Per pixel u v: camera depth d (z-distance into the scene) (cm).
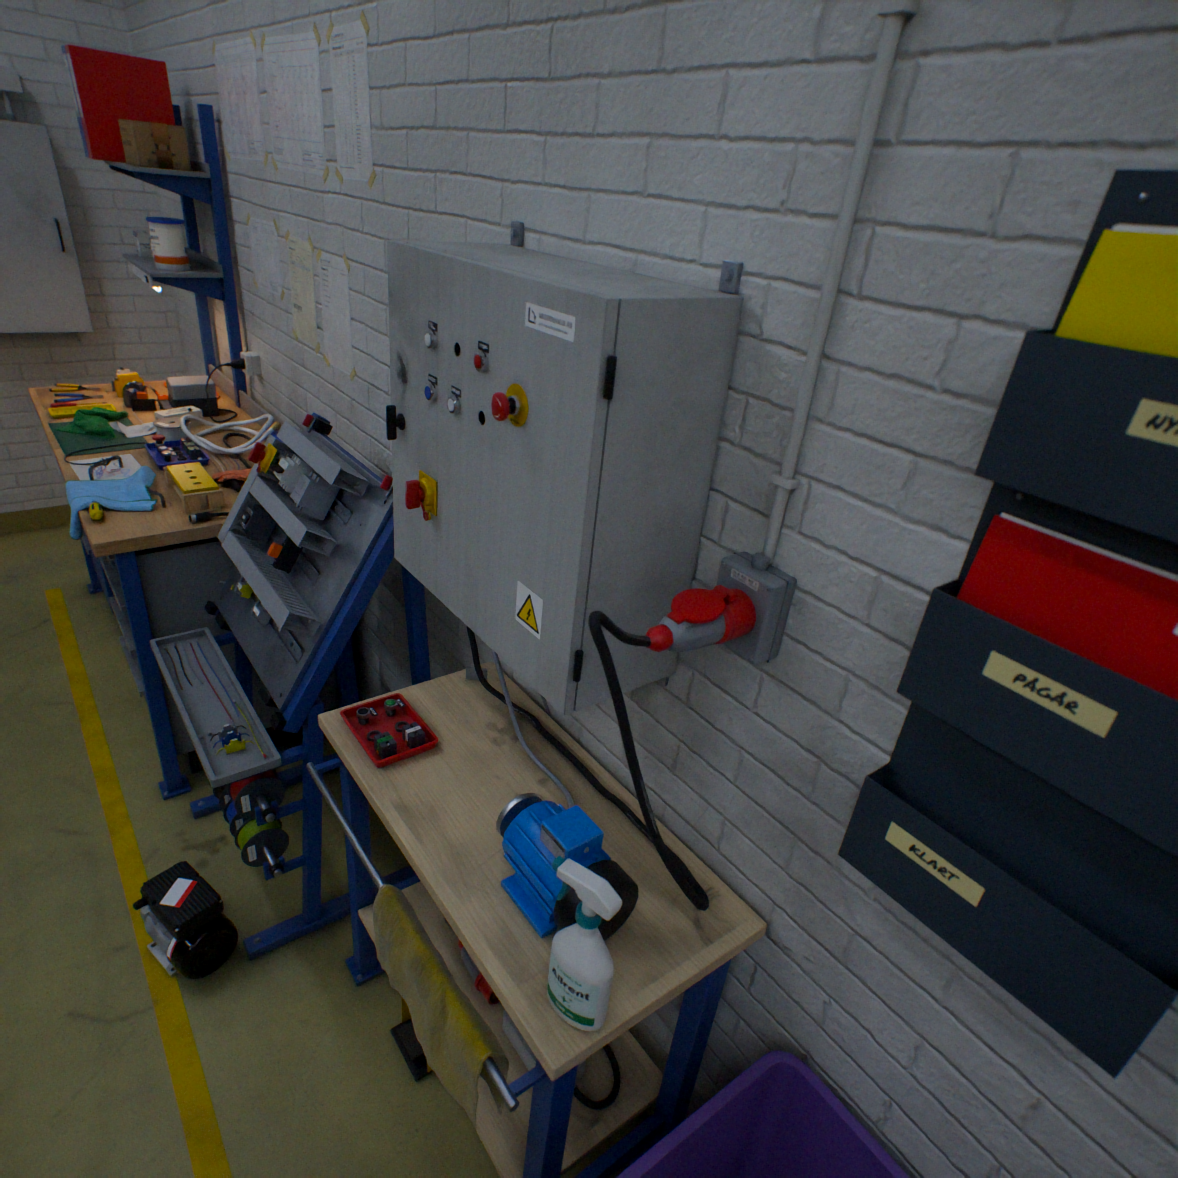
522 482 111.5
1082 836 81.5
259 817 179.8
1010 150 73.1
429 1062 122.4
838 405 93.9
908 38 78.3
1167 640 70.2
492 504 120.1
